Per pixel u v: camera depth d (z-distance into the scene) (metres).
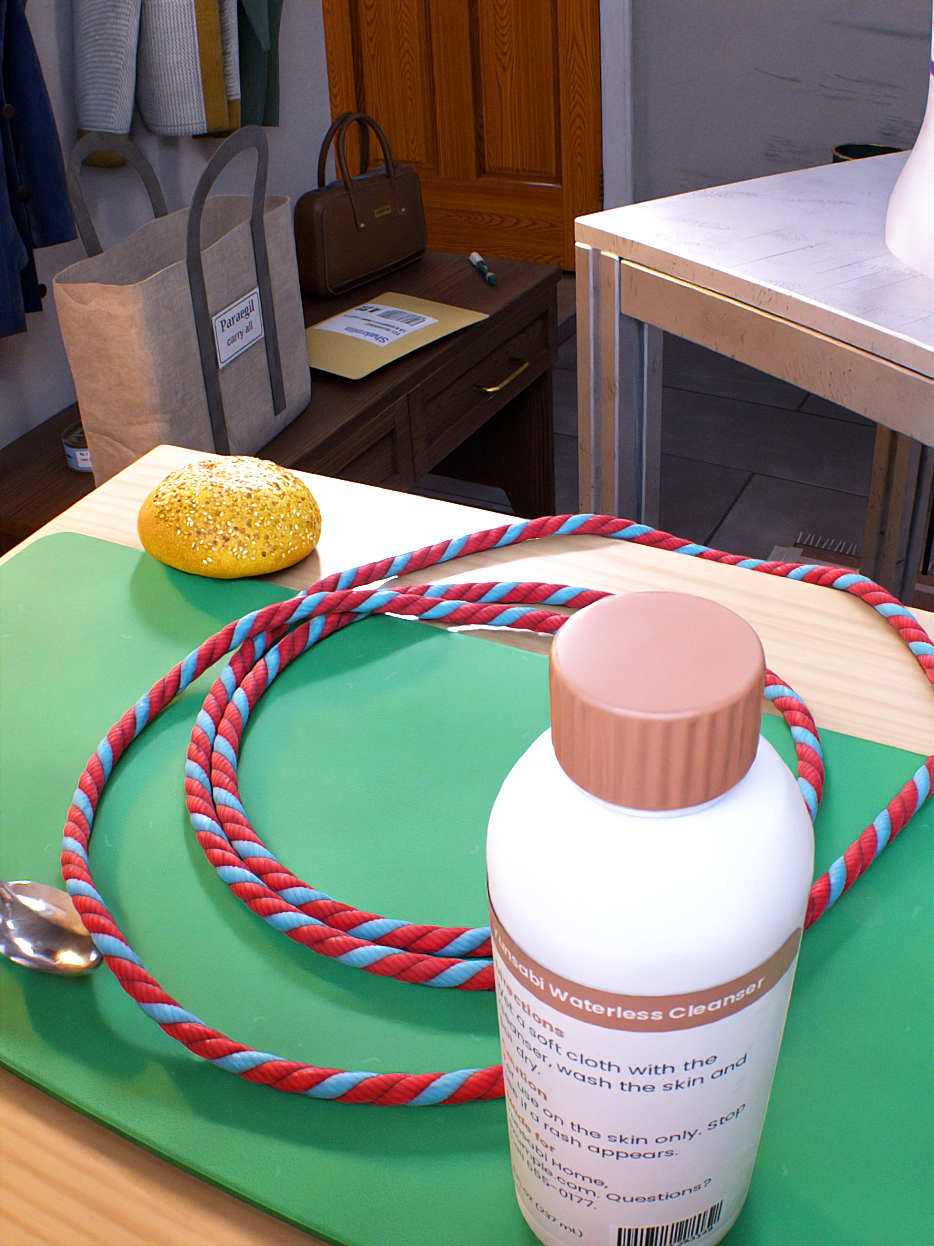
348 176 1.813
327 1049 0.311
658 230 0.724
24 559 0.515
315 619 0.454
